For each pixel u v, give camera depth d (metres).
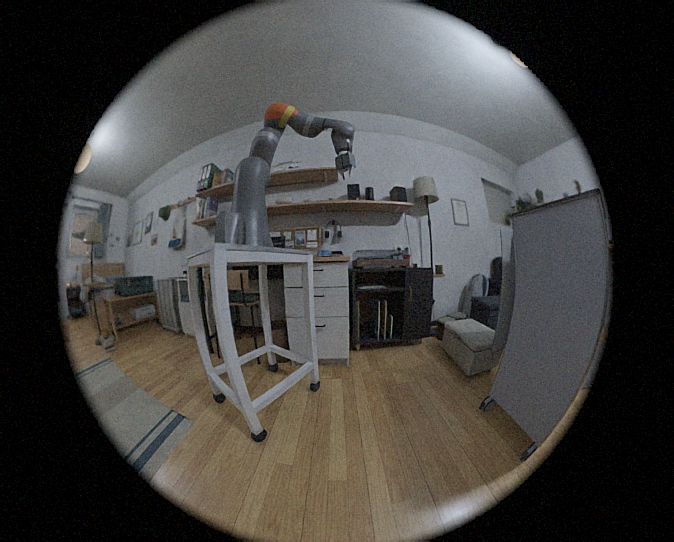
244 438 0.383
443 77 0.555
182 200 1.540
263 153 0.612
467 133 1.207
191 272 0.520
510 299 0.468
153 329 1.118
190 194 1.536
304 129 0.649
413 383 0.752
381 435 0.444
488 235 1.532
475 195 1.511
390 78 0.767
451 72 0.451
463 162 1.492
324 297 0.975
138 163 0.880
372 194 1.412
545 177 0.756
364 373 0.920
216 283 0.355
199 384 0.630
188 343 1.078
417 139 1.490
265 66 0.570
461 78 0.463
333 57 0.575
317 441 0.432
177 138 0.990
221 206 1.544
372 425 0.507
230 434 0.379
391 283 1.454
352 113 1.313
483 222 1.526
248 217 0.554
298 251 0.661
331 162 1.518
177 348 0.936
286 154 1.516
